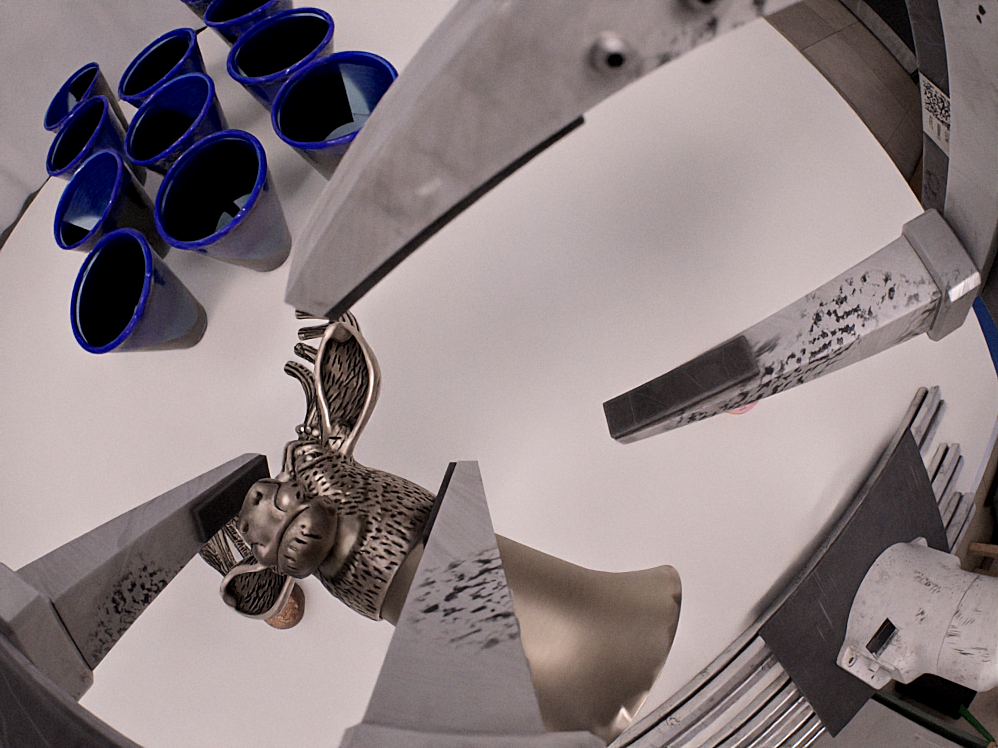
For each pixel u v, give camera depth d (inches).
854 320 2.52
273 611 3.73
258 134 15.99
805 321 2.79
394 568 3.27
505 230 16.11
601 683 2.73
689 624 14.96
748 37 18.64
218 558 4.55
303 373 4.51
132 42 13.61
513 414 15.42
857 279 2.55
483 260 15.93
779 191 17.29
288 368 4.61
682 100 17.46
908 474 14.40
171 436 14.46
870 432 16.36
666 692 14.58
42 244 14.68
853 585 13.69
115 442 14.18
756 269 16.69
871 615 12.39
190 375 14.77
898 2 45.52
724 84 17.86
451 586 2.20
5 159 10.84
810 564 15.15
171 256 15.19
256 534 3.01
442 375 15.41
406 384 15.30
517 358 15.63
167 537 2.62
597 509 15.25
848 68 56.60
